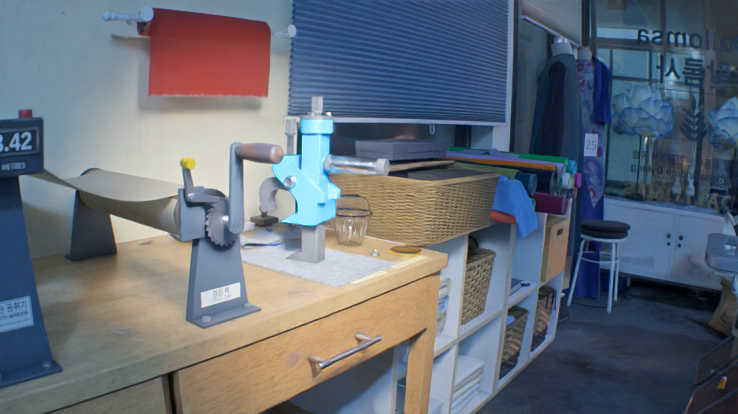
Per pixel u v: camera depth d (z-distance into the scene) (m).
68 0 1.026
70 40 1.053
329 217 1.135
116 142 1.195
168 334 0.742
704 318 3.021
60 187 1.096
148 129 1.260
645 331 2.866
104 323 0.757
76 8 1.046
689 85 3.427
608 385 2.254
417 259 1.197
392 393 1.530
